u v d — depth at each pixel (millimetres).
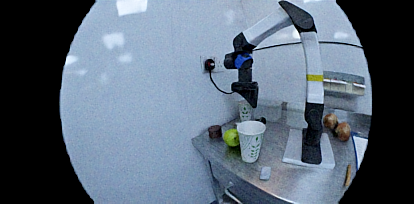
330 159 122
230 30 560
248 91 383
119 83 254
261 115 594
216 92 544
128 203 216
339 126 182
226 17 527
